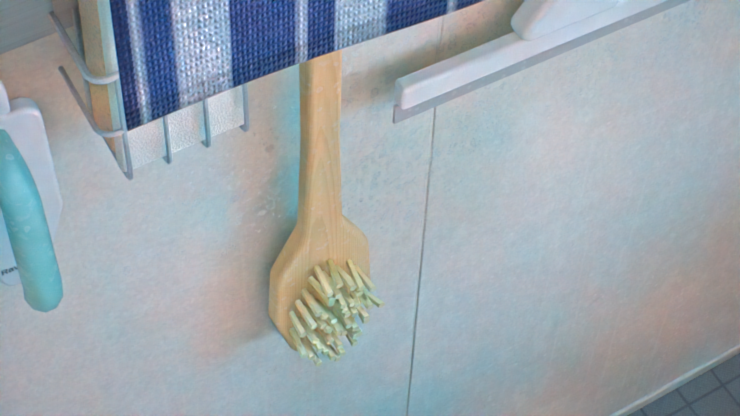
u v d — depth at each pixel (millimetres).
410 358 1170
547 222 1126
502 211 1078
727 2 1036
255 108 845
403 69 892
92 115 761
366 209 981
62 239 836
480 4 886
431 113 944
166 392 1012
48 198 736
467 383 1256
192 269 925
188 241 901
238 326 1000
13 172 663
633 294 1308
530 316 1227
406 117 881
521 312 1213
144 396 1001
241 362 1036
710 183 1232
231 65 565
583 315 1283
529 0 870
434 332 1157
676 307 1384
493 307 1180
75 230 836
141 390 994
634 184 1158
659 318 1381
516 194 1071
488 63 877
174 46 540
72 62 740
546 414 1400
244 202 903
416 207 1012
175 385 1012
